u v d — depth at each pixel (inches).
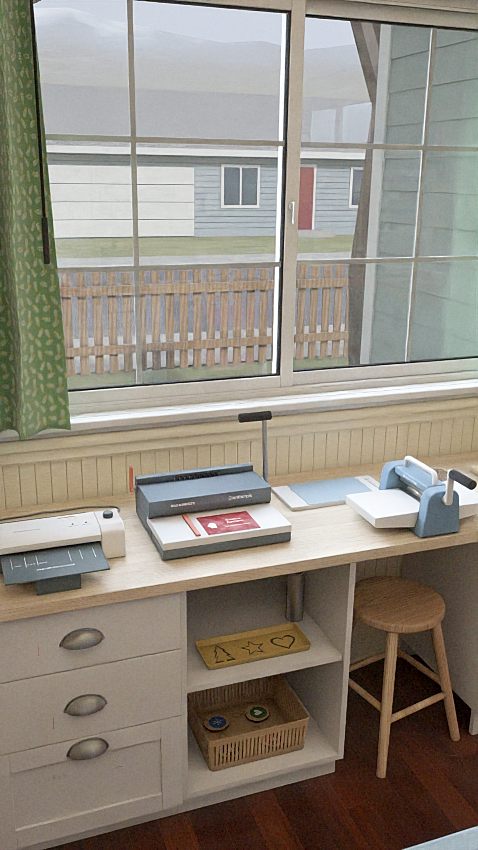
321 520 84.65
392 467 86.57
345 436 100.06
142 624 72.68
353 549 78.16
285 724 85.32
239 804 85.26
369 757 92.42
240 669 80.83
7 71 70.65
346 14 87.70
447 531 81.38
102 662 72.38
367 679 106.76
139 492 82.76
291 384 97.26
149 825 82.35
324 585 86.38
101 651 72.01
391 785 88.21
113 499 89.36
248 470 87.83
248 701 95.21
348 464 101.58
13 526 74.47
